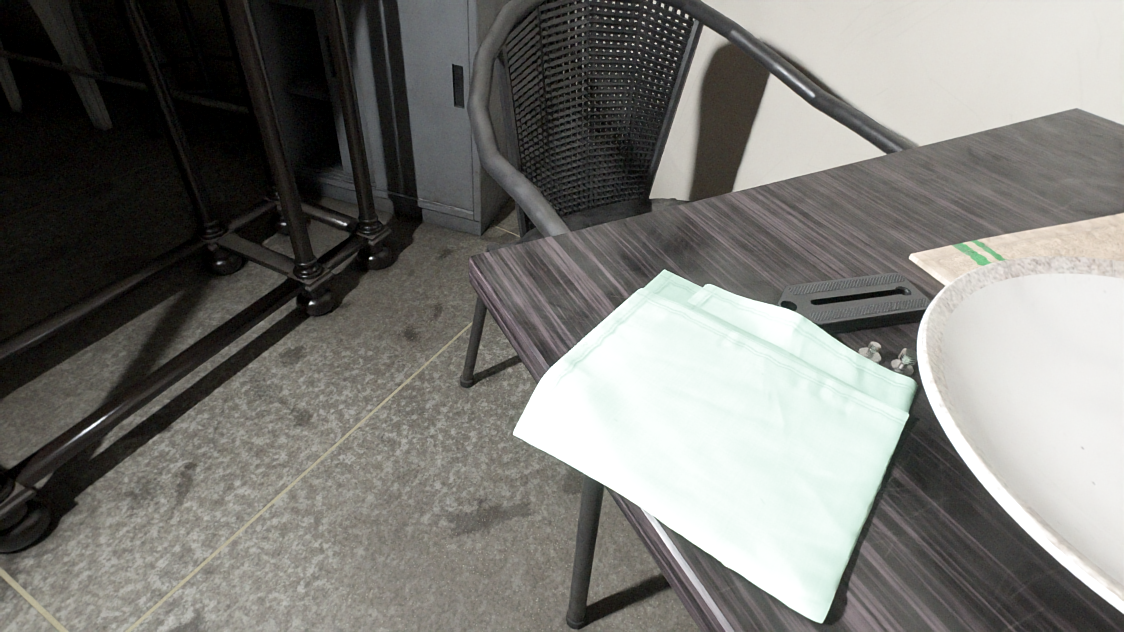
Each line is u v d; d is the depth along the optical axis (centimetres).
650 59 95.3
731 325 36.6
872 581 25.4
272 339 132.7
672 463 28.5
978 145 60.9
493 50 74.9
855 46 98.7
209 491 104.4
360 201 141.9
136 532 98.1
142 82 186.4
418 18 134.1
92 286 141.3
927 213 49.6
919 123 92.9
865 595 24.9
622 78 95.7
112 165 182.2
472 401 123.7
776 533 26.2
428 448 114.2
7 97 200.1
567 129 95.7
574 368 33.0
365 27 139.4
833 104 86.1
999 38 80.9
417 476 109.5
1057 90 77.0
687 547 25.9
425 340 136.0
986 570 26.2
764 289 40.2
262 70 104.8
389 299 145.7
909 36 90.9
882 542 26.8
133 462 107.6
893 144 79.7
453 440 116.0
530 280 39.0
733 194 49.7
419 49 138.5
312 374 126.0
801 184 51.9
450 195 161.4
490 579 96.4
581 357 33.7
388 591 93.9
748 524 26.4
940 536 27.2
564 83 91.3
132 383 120.8
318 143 180.6
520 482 110.1
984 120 85.0
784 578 24.6
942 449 31.0
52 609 88.8
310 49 167.2
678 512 26.5
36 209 162.4
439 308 144.6
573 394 31.5
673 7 91.4
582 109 95.3
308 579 94.4
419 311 143.2
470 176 155.6
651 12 91.6
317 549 98.1
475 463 112.5
